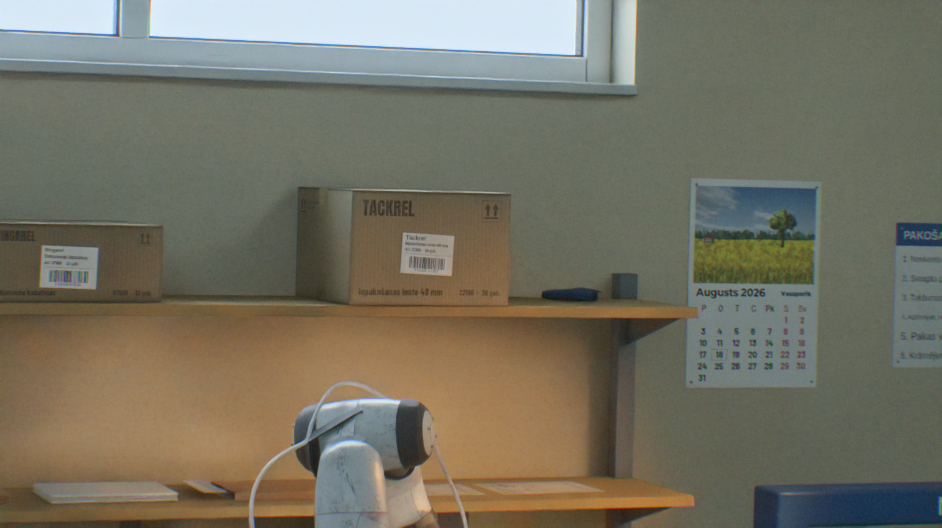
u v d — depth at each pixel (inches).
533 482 186.61
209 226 181.83
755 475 197.62
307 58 188.92
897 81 201.94
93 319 178.86
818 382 199.56
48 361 177.73
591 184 192.49
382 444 145.54
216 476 182.12
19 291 165.15
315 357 184.73
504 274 176.21
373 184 186.25
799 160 198.84
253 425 183.09
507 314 176.33
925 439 203.05
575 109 191.98
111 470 179.38
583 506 178.47
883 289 201.60
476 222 175.40
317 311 171.38
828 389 199.88
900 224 201.92
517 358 190.41
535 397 190.95
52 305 164.93
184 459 181.27
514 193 190.24
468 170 188.91
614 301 187.01
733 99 196.75
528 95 190.60
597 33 197.33
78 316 178.47
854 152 200.59
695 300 195.49
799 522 182.83
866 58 200.93
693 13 195.48
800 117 198.85
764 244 197.59
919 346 202.61
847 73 200.32
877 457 201.49
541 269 191.06
